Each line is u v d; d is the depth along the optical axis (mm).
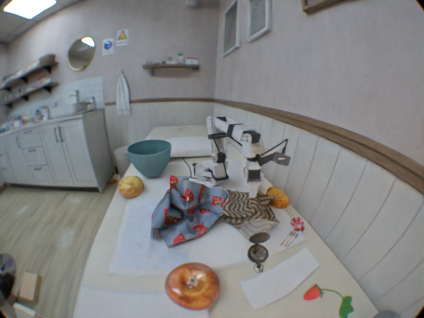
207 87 1661
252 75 809
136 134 1695
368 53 175
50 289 341
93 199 1295
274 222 342
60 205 1075
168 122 1730
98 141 1383
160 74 1484
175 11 1180
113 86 1399
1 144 682
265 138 740
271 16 503
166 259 274
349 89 271
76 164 1183
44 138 962
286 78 531
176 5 1144
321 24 280
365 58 190
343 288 163
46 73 996
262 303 184
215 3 1208
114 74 1344
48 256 546
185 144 770
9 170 847
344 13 181
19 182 972
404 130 134
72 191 1331
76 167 1195
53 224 832
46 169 1081
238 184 574
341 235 299
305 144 473
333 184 354
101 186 1408
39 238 629
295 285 208
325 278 204
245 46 835
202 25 1324
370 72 191
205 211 390
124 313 142
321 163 404
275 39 535
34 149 948
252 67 795
